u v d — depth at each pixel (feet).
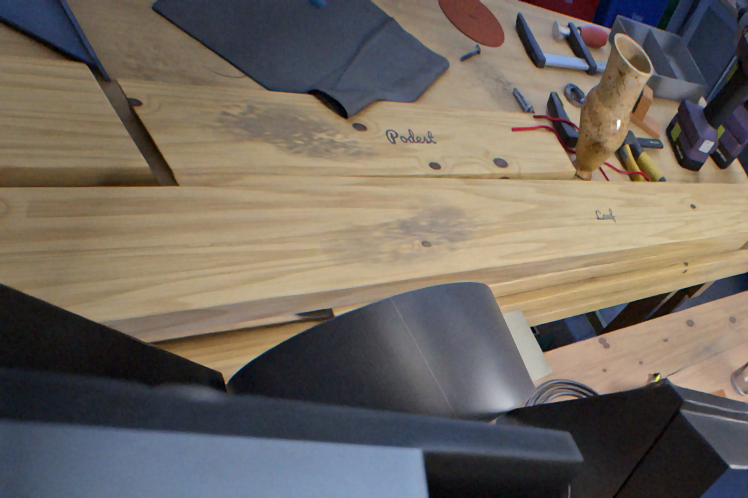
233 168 1.232
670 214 2.040
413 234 1.277
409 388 0.319
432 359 0.325
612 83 1.737
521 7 2.332
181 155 1.171
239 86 1.397
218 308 0.975
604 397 0.249
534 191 1.601
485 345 0.367
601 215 1.767
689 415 0.191
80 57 1.157
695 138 2.570
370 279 1.169
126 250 0.906
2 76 1.018
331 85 1.567
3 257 0.805
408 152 1.565
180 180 1.075
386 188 1.276
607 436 0.245
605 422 0.247
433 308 0.324
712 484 0.172
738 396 2.515
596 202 1.774
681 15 6.172
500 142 1.828
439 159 1.631
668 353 2.294
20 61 1.045
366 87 1.637
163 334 0.963
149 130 1.148
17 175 1.001
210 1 1.419
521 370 0.426
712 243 2.285
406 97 1.691
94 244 0.881
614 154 2.394
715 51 7.391
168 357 0.228
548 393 1.809
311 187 1.156
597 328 4.414
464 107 1.896
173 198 0.979
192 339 1.066
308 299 1.098
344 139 1.444
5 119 0.999
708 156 2.714
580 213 1.702
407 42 1.809
